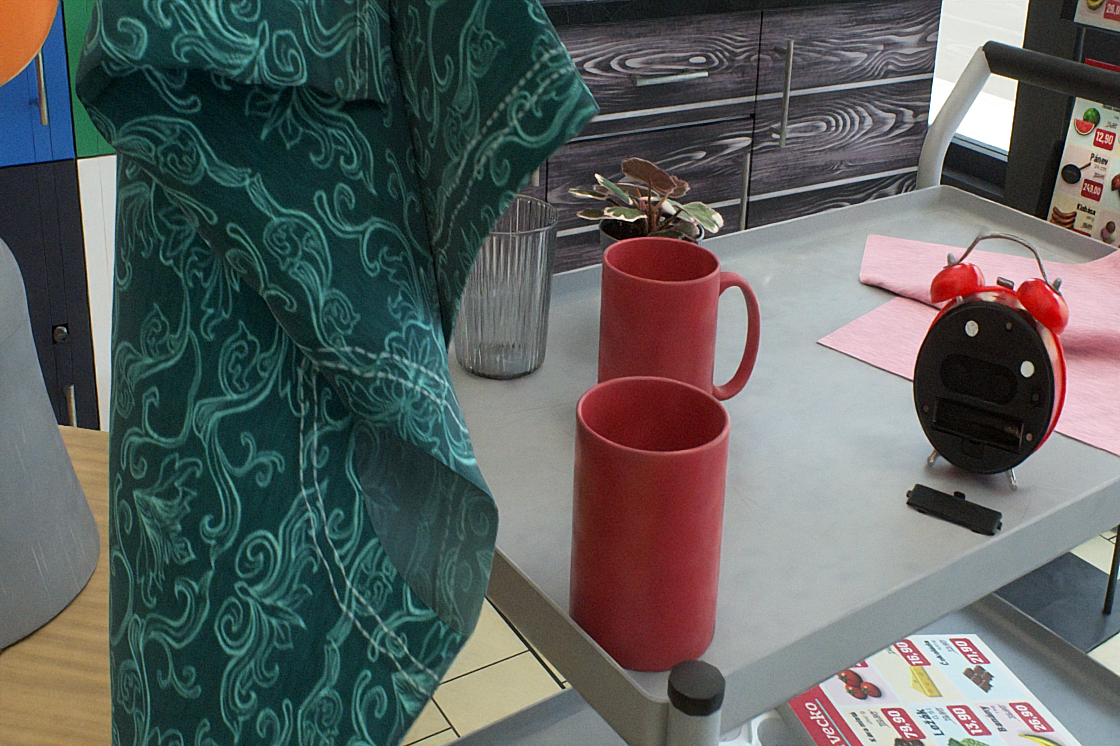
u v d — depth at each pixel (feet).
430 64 1.183
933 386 2.685
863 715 3.700
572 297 3.496
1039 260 2.591
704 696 1.840
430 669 1.318
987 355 2.622
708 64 7.946
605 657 2.011
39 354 6.510
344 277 1.190
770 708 2.087
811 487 2.662
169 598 1.250
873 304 3.581
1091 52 8.738
